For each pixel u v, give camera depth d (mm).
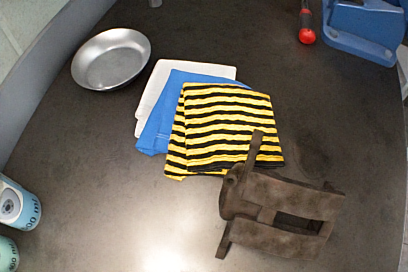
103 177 393
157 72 455
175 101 423
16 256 321
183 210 369
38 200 371
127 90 466
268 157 390
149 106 429
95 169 399
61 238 347
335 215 275
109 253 340
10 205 289
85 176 393
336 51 508
